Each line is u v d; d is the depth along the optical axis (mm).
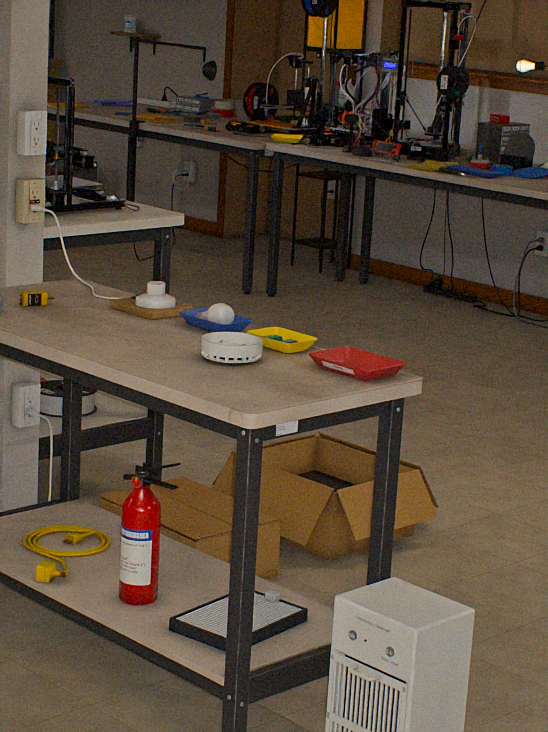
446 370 6989
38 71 4399
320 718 3761
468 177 7246
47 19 4383
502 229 8319
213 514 4548
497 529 5077
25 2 4324
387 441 3572
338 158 7752
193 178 9899
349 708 3407
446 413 6332
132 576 3748
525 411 6425
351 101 8204
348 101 8163
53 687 3837
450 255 8582
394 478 3604
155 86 10070
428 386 6713
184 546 4152
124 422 5076
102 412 5168
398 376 3562
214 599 3749
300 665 3533
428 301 8358
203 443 5776
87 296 4171
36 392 4577
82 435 4954
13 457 4617
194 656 3516
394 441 3577
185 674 3521
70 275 8485
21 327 3805
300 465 5195
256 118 8919
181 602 3799
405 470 4972
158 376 3448
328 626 3712
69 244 4769
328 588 4531
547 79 8060
